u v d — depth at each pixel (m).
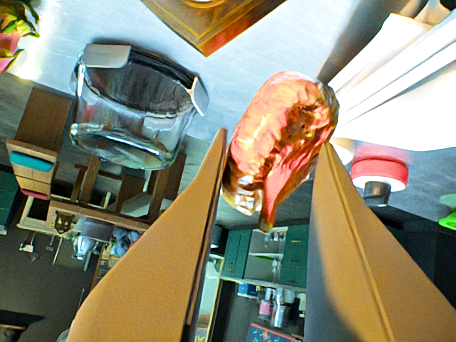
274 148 0.121
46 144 2.661
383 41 0.240
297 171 0.127
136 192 4.681
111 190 5.928
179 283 0.081
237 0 0.103
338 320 0.102
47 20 0.367
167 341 0.071
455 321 0.082
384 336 0.078
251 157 0.115
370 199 0.544
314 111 0.122
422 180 0.565
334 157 0.123
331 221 0.114
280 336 5.520
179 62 0.390
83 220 2.806
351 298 0.095
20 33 0.347
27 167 3.086
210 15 0.106
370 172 0.521
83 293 6.271
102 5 0.328
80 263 6.291
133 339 0.071
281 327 5.263
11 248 5.971
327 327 0.109
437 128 0.315
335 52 0.325
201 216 0.097
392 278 0.089
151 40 0.363
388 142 0.402
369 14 0.277
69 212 2.555
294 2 0.280
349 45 0.313
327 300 0.111
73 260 6.257
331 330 0.106
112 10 0.332
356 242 0.097
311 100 0.115
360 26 0.290
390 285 0.087
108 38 0.375
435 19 0.239
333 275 0.108
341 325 0.100
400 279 0.089
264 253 5.581
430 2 0.240
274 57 0.349
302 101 0.114
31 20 0.372
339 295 0.103
